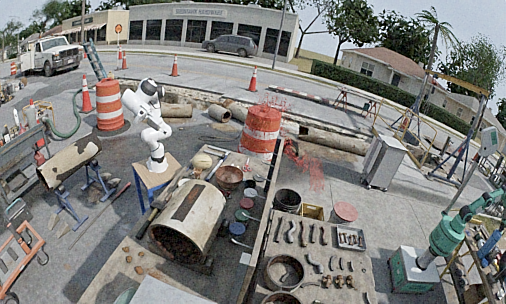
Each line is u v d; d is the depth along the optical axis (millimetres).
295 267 1446
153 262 908
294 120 6150
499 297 583
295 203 2427
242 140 3026
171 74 7888
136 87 7099
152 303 518
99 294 663
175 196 960
